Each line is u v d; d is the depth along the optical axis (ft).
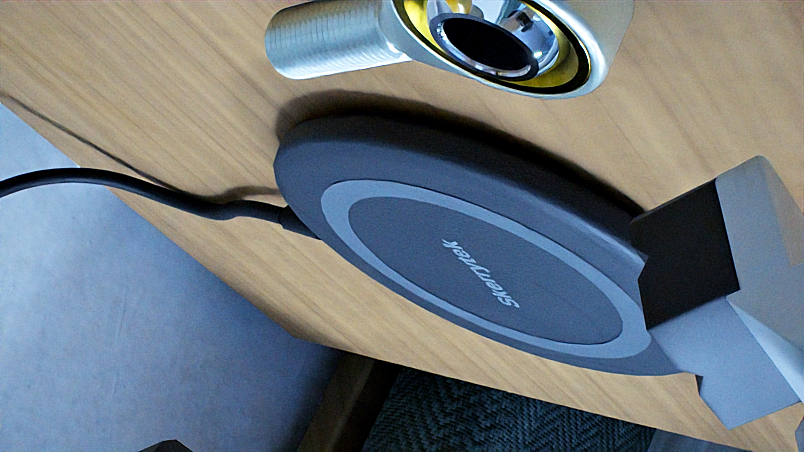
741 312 0.414
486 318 1.056
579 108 0.758
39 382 1.363
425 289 1.056
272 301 1.427
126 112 1.092
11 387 1.339
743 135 0.705
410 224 0.941
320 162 0.909
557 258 0.880
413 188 0.878
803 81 0.634
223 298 1.530
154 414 1.478
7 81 1.153
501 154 0.825
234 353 1.553
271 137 1.003
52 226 1.352
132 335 1.443
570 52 0.620
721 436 1.183
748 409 0.455
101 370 1.419
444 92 0.814
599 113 0.753
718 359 0.438
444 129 0.840
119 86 1.045
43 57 1.060
